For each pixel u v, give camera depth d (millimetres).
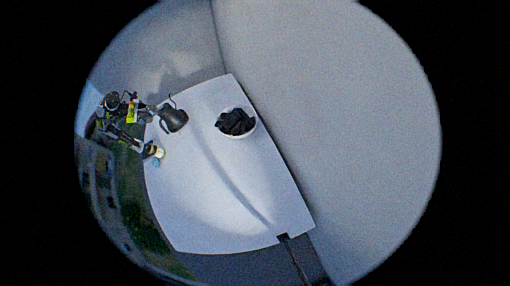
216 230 365
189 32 538
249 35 276
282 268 520
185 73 1178
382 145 91
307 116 282
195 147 548
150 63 611
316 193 392
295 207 424
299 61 187
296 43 150
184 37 577
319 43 105
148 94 1043
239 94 703
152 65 666
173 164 504
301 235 814
